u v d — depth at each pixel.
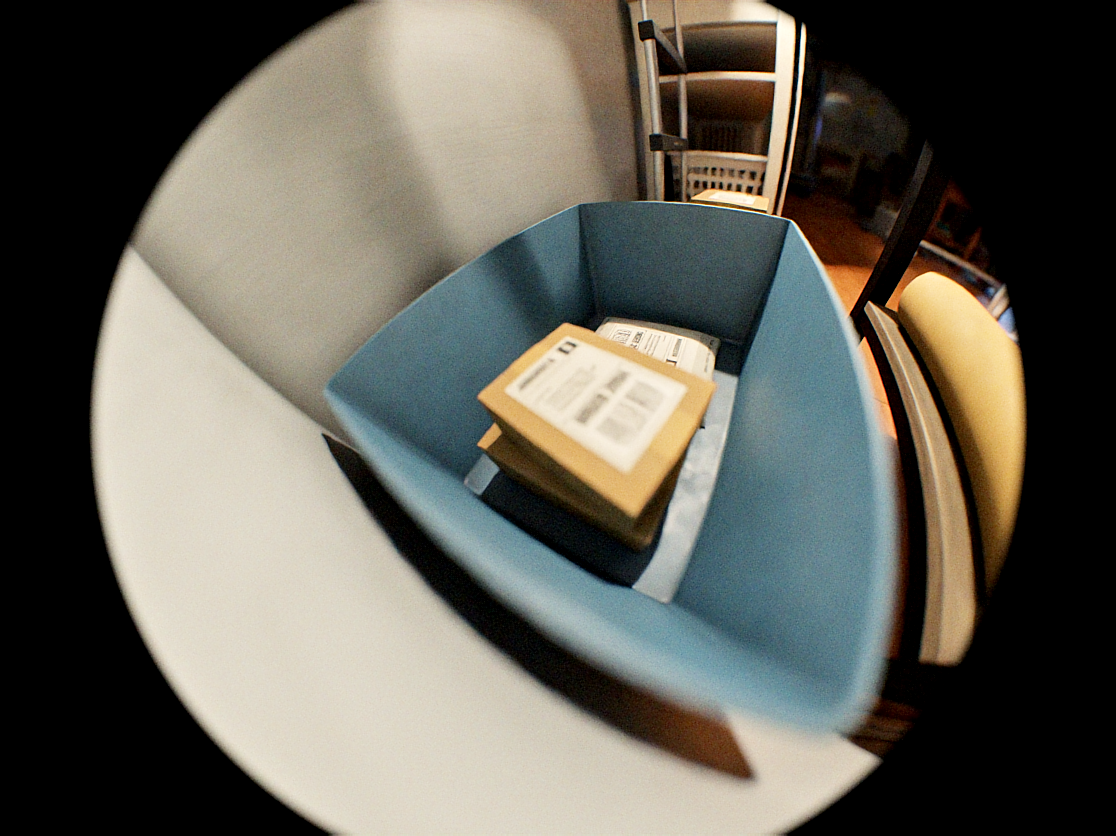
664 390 0.218
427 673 0.051
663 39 0.160
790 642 0.066
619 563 0.294
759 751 0.053
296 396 0.198
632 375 0.235
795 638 0.065
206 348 0.086
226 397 0.080
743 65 0.313
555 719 0.057
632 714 0.076
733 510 0.217
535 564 0.117
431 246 0.269
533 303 0.418
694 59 0.346
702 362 0.406
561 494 0.262
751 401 0.292
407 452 0.249
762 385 0.263
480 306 0.330
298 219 0.134
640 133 0.548
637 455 0.188
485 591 0.158
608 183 0.529
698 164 0.544
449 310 0.293
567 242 0.432
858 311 0.243
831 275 0.574
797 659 0.056
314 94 0.074
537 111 0.270
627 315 0.578
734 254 0.340
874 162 0.656
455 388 0.343
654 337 0.452
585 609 0.079
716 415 0.382
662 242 0.399
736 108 0.521
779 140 0.330
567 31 0.188
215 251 0.085
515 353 0.424
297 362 0.189
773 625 0.083
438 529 0.092
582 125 0.360
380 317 0.255
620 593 0.175
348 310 0.218
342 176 0.145
